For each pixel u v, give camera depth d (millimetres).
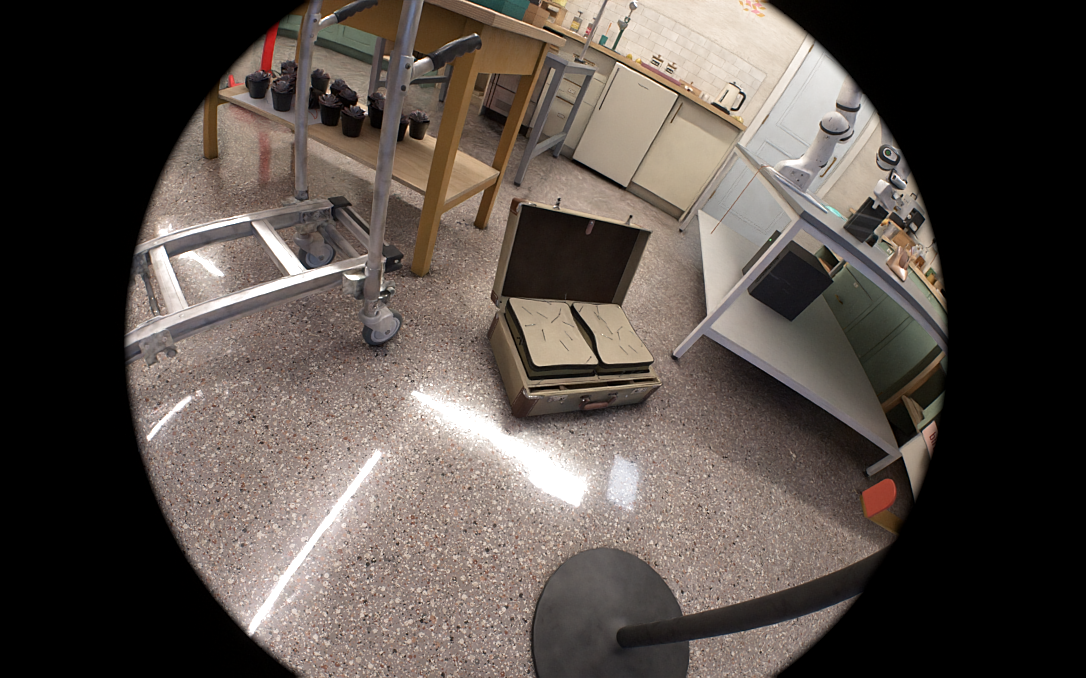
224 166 1332
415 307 1216
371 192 1594
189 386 752
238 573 569
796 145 2866
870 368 2055
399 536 741
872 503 276
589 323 1246
